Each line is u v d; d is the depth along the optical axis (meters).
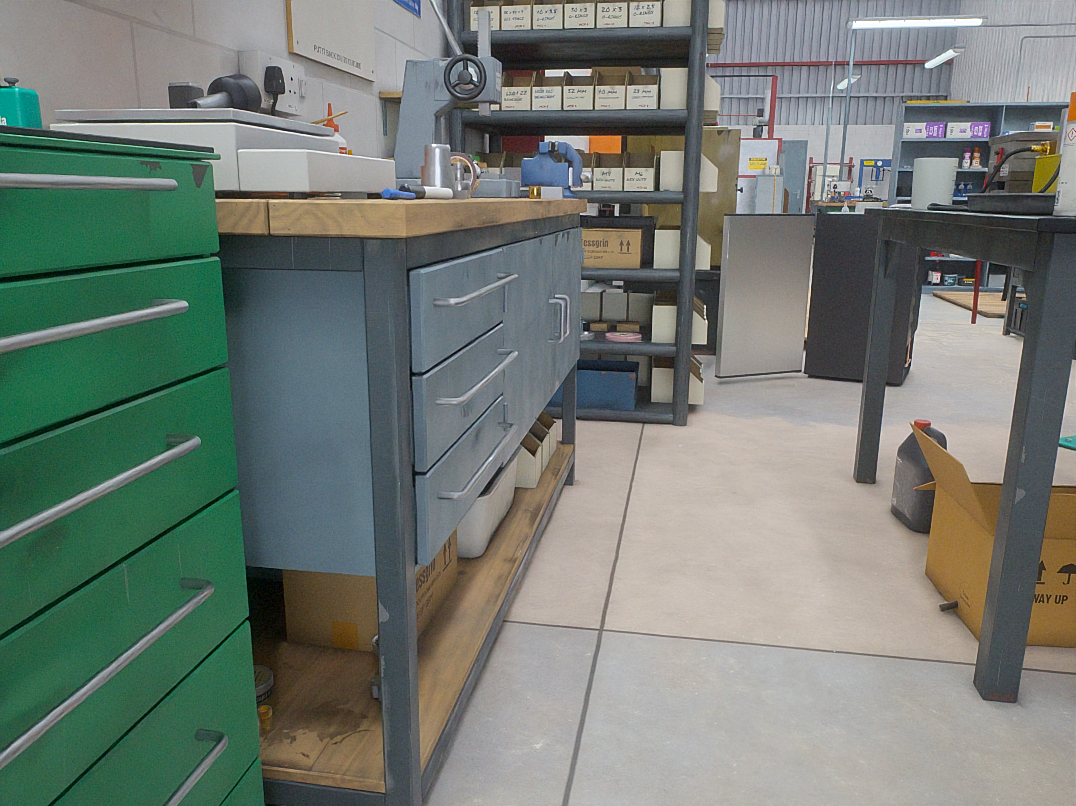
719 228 4.810
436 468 1.119
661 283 4.966
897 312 4.133
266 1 1.936
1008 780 1.364
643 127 3.864
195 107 1.080
